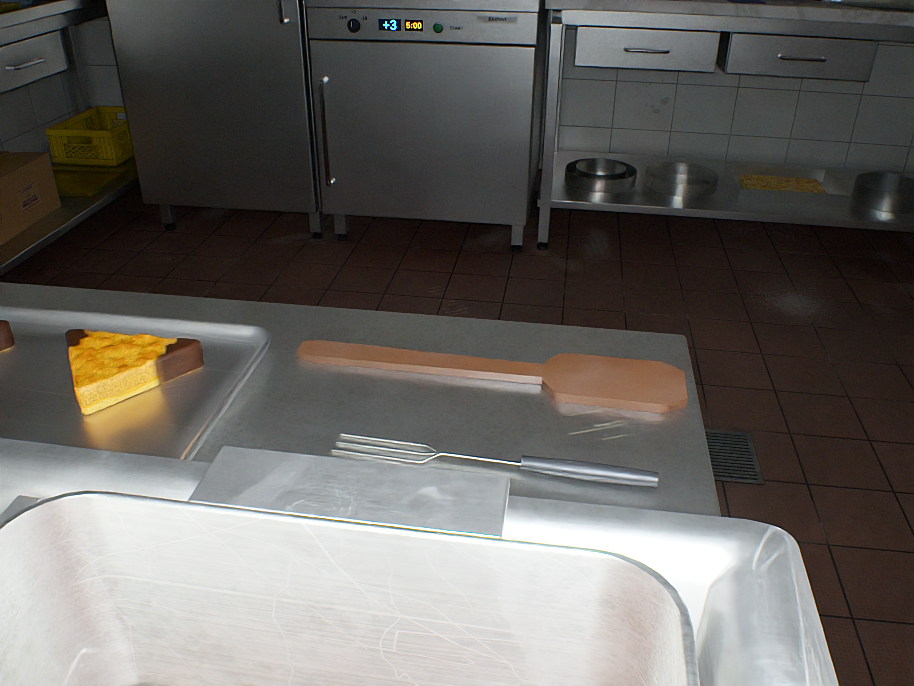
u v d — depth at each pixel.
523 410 0.506
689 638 0.160
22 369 0.539
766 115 3.225
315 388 0.526
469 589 0.193
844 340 2.389
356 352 0.555
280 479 0.203
